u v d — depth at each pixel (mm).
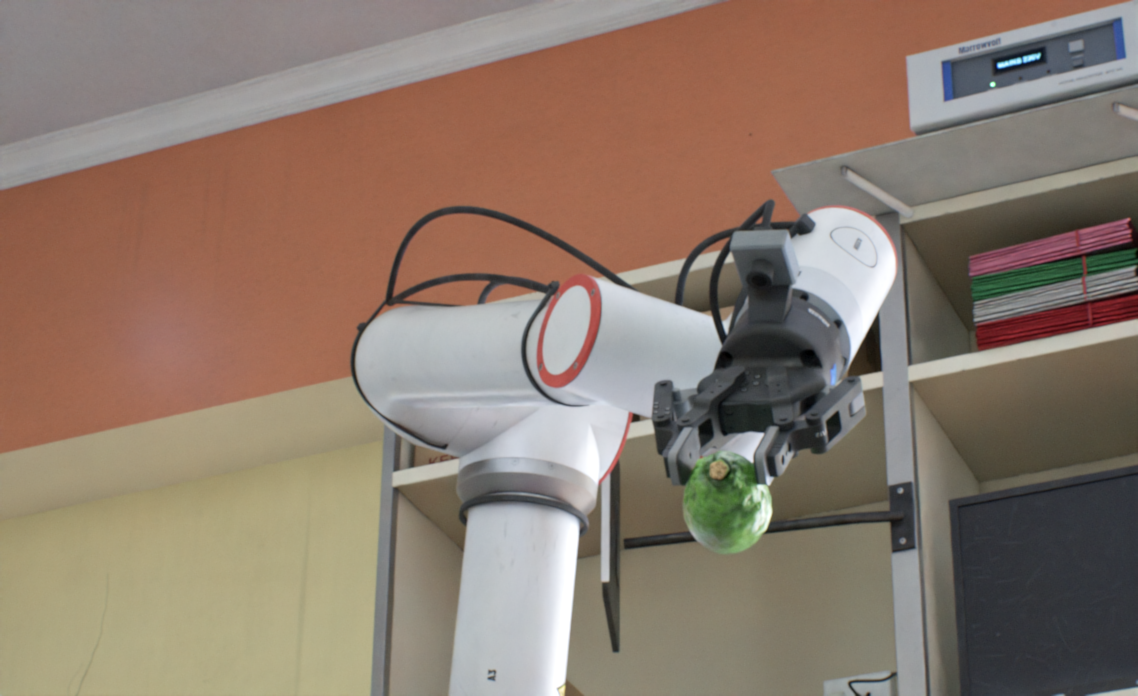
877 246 1911
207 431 4714
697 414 1735
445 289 4553
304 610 4635
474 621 2226
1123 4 3880
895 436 3903
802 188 4038
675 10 4620
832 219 1915
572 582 2266
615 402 1909
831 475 4189
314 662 4577
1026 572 3765
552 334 1920
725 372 1766
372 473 4710
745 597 4279
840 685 4112
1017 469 4166
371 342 2209
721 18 4579
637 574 4378
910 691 3712
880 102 4367
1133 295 3851
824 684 4124
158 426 4701
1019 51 3928
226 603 4709
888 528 4232
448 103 4740
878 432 4074
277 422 4684
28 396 4825
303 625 4621
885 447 4112
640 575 4375
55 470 4839
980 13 4367
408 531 4249
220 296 4750
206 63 4835
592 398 1908
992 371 3919
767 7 4550
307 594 4648
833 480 4202
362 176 4743
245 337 4683
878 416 4033
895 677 4111
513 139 4643
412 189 4683
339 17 4719
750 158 4421
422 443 2275
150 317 4794
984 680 3717
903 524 3827
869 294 1872
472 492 2277
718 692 4221
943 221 4068
